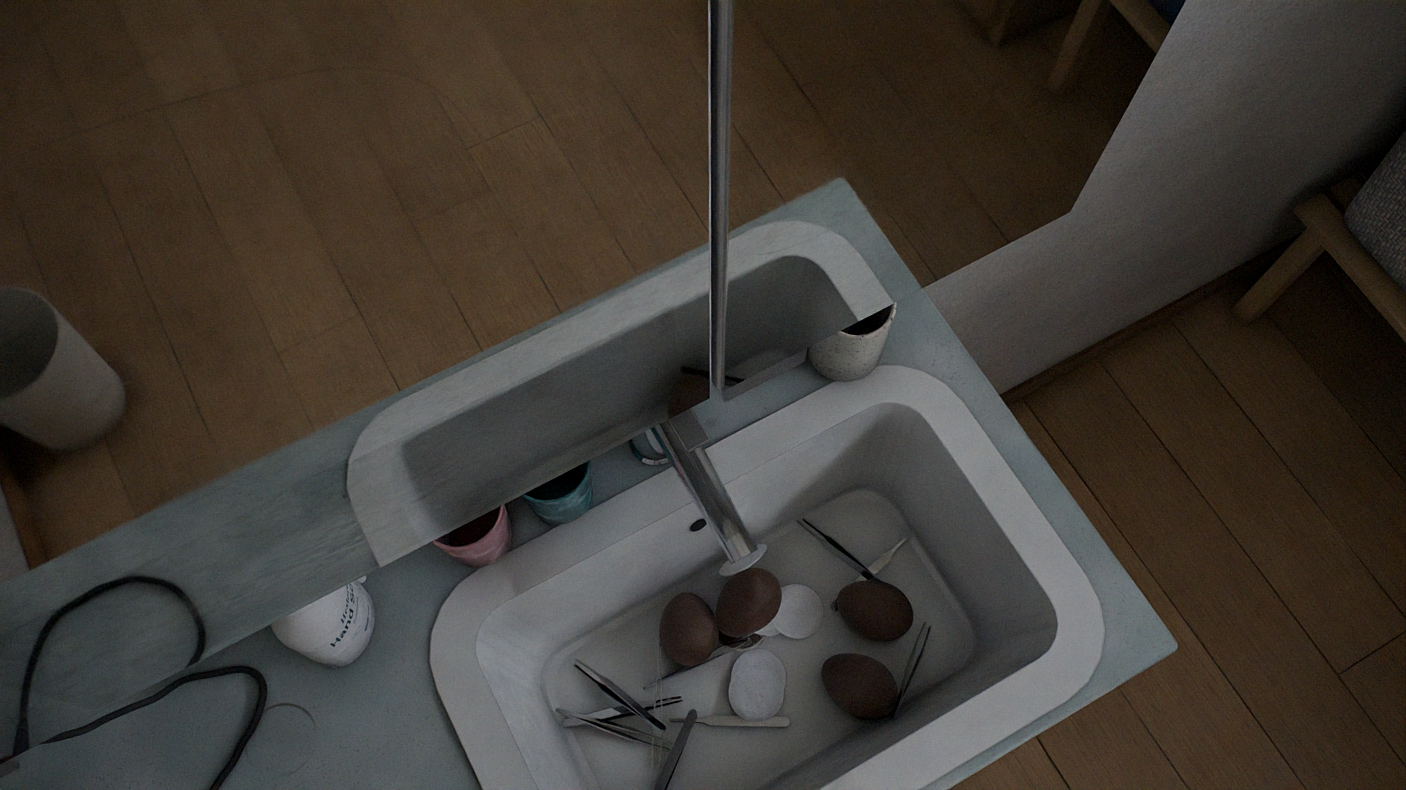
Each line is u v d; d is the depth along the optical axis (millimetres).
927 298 1129
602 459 1066
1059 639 1002
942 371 1100
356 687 989
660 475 1056
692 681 1131
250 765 965
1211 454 1958
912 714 1053
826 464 1129
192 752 969
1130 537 1904
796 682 1131
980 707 980
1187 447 1963
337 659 965
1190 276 1893
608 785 1095
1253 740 1786
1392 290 1722
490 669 1013
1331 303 2065
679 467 931
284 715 980
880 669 1085
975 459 1063
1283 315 2056
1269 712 1801
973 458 1063
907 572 1172
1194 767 1771
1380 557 1893
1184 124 1256
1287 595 1870
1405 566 1887
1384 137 1762
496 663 1033
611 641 1145
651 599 1157
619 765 1102
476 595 1014
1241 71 1206
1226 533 1907
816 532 1187
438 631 1003
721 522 915
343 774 963
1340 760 1775
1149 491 1934
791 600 1151
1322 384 2007
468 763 966
